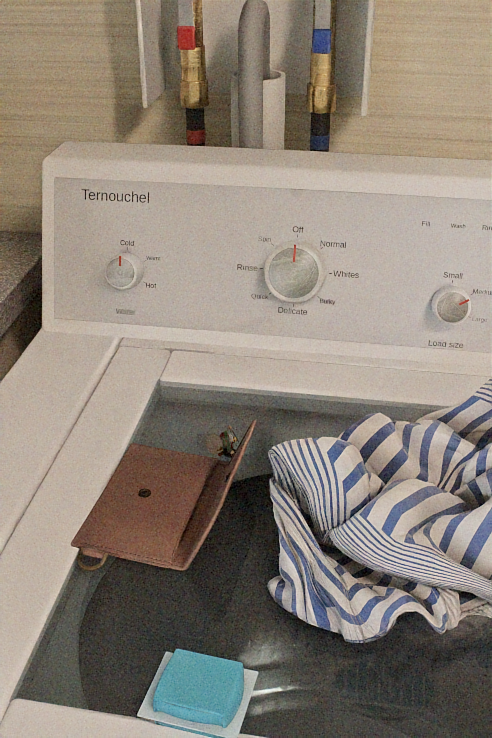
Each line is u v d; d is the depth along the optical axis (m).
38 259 0.988
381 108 0.900
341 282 0.774
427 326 0.770
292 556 0.519
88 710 0.459
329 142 0.931
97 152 0.811
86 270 0.813
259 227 0.775
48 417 0.706
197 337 0.811
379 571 0.501
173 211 0.786
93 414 0.705
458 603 0.497
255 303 0.792
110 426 0.690
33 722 0.452
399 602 0.482
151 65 0.858
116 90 0.940
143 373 0.760
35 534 0.580
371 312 0.775
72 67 0.933
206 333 0.808
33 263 0.976
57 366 0.777
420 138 0.910
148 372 0.761
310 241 0.770
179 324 0.809
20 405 0.722
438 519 0.513
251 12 0.781
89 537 0.573
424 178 0.745
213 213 0.780
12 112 0.975
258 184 0.768
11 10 0.909
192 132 0.889
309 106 0.852
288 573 0.517
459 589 0.488
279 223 0.771
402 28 0.851
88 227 0.803
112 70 0.928
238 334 0.803
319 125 0.862
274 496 0.544
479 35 0.841
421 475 0.574
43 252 0.819
